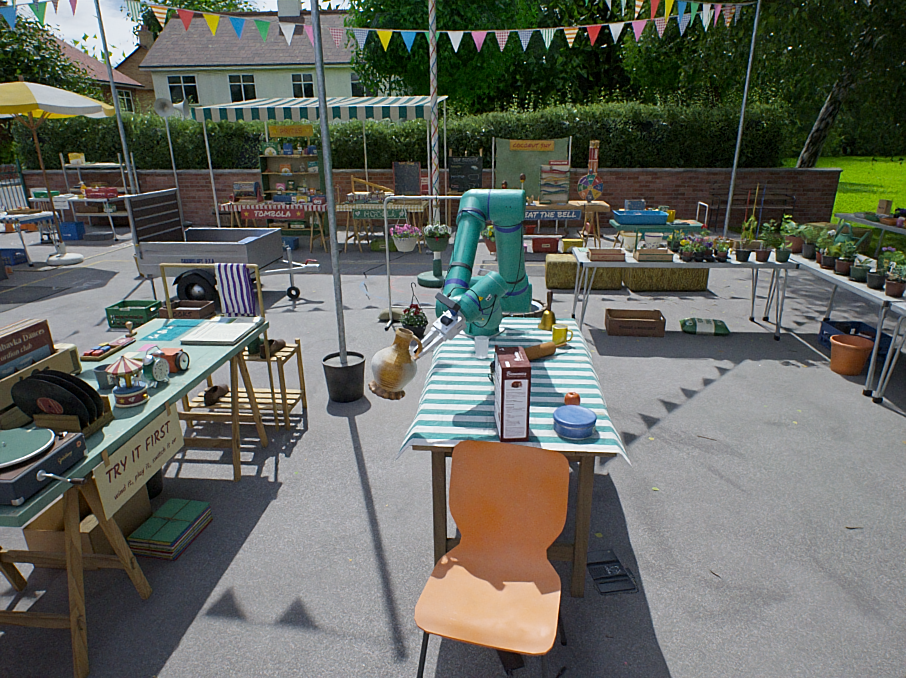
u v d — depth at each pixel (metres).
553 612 1.679
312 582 2.411
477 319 2.214
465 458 1.938
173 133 11.849
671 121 11.152
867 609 2.254
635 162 11.361
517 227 2.571
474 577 1.842
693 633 2.152
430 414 2.218
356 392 4.033
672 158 11.265
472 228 2.427
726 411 3.860
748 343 5.097
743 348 4.980
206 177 11.754
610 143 11.215
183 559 2.548
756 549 2.582
